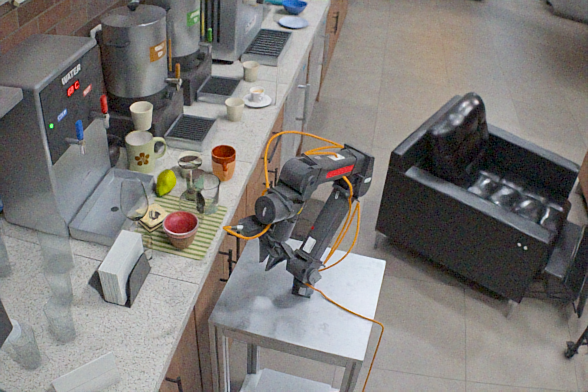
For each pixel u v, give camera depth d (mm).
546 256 2446
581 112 4566
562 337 2502
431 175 2599
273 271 1574
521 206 2677
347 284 1552
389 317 2591
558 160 2814
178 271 1528
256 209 1200
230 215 1753
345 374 1397
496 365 2369
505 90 4731
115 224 1650
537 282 2817
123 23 1731
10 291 1398
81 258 1531
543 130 4201
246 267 1579
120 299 1390
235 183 1867
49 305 1378
